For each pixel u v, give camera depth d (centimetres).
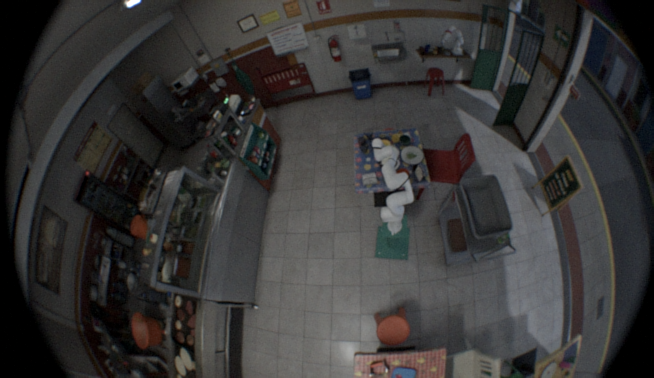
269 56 313.7
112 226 291.9
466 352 116.8
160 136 469.0
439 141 282.1
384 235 173.8
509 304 152.4
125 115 333.7
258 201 273.5
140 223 218.1
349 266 228.0
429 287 194.1
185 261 175.1
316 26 267.7
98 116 244.9
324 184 290.8
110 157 297.4
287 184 305.8
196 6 201.2
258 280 241.3
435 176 209.7
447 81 337.9
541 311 127.7
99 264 209.6
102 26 41.3
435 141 283.7
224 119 208.7
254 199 264.3
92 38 39.8
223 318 168.3
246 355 190.0
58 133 60.7
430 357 105.4
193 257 173.4
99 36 48.7
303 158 323.6
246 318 217.1
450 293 183.9
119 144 324.4
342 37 285.1
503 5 162.3
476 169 245.9
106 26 47.3
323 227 259.5
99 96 234.7
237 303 214.6
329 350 182.1
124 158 343.4
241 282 211.2
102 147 269.9
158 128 363.1
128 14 67.1
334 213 265.6
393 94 354.1
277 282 235.5
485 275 180.4
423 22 244.1
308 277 231.4
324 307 209.6
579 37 54.1
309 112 378.4
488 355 92.9
